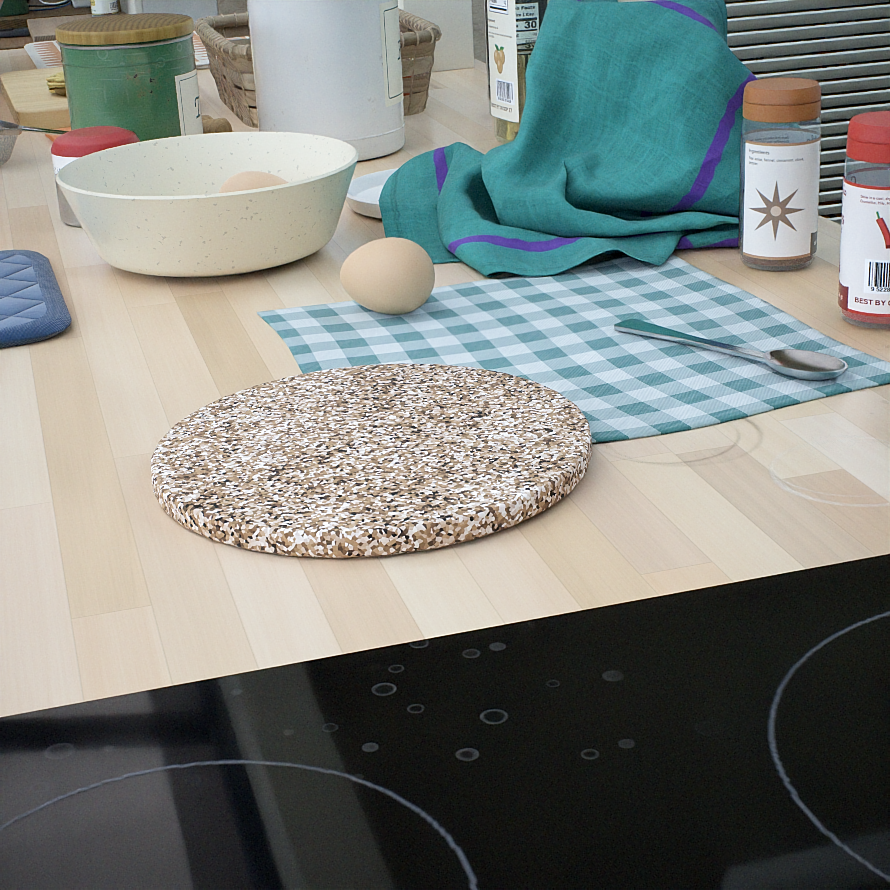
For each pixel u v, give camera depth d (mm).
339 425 709
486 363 815
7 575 616
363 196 1148
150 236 949
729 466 680
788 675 510
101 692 531
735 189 984
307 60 1245
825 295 896
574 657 527
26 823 455
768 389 760
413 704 505
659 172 991
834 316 861
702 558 601
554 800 453
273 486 652
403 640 554
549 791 458
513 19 1256
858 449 691
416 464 664
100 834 449
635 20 1001
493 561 607
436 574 599
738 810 445
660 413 737
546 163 1026
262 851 438
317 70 1247
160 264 963
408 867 428
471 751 479
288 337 867
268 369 825
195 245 949
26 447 739
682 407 743
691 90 984
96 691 531
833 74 3450
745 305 882
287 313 908
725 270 951
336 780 468
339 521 617
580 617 552
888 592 559
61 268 1026
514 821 445
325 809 455
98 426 760
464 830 442
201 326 898
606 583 586
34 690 534
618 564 600
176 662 547
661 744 477
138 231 949
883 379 764
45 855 441
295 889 422
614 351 822
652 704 498
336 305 918
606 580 588
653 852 429
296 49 1244
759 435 711
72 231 1115
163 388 805
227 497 644
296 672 527
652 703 499
